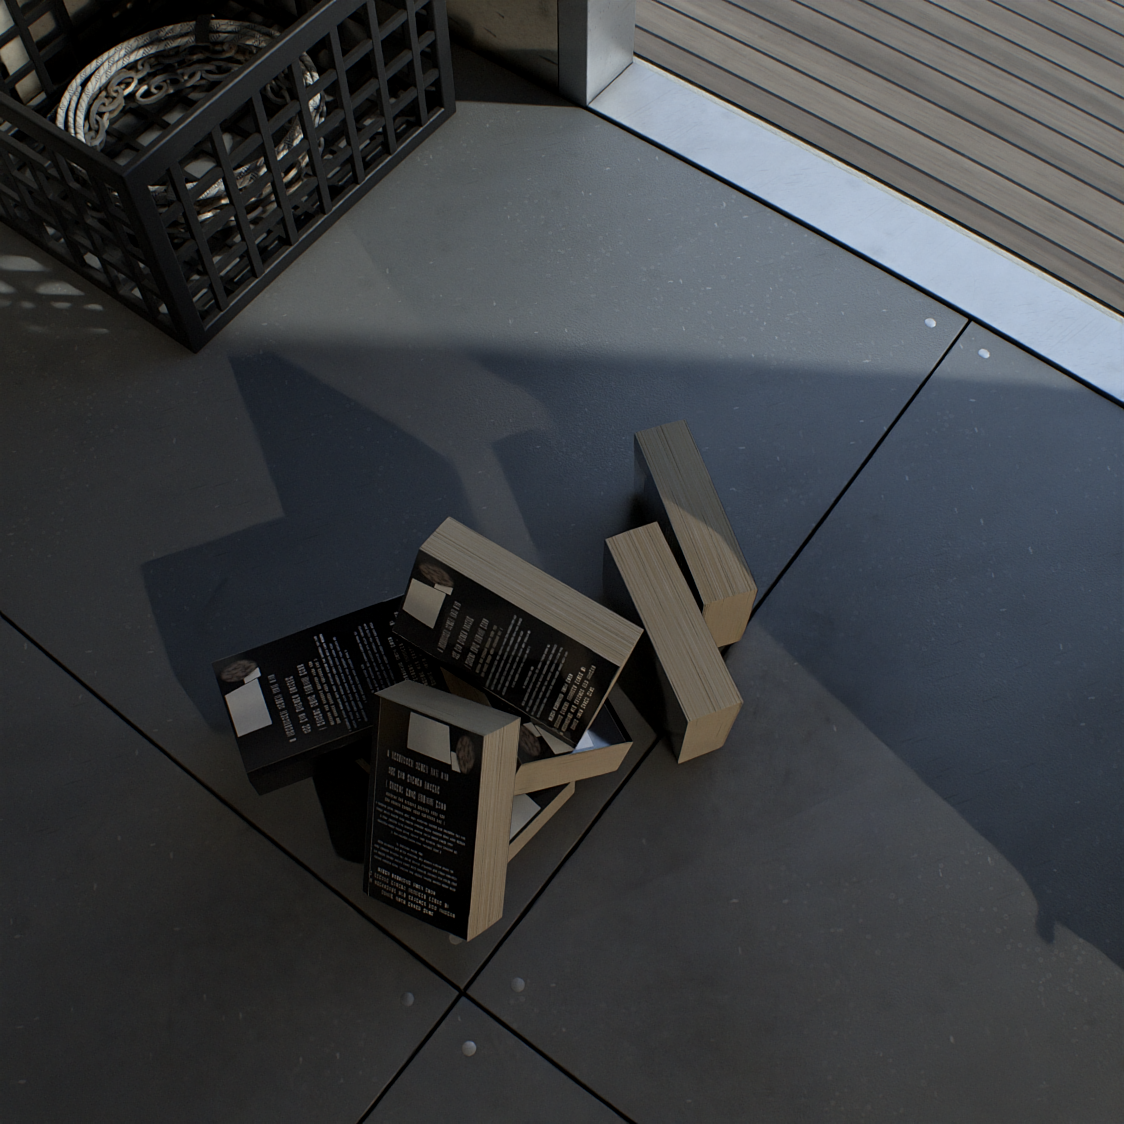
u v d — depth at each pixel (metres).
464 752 0.932
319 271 1.333
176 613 1.163
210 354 1.289
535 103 1.435
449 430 1.244
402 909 0.999
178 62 1.470
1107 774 1.083
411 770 0.964
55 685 1.133
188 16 1.514
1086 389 1.257
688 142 1.399
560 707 0.985
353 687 1.029
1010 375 1.265
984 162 1.391
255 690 1.027
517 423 1.246
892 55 1.466
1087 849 1.054
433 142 1.411
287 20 1.480
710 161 1.386
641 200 1.369
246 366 1.281
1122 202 1.365
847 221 1.347
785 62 1.461
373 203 1.373
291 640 1.046
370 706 1.023
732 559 1.059
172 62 1.430
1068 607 1.153
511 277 1.325
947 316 1.297
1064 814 1.068
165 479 1.225
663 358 1.277
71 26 1.390
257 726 1.015
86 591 1.174
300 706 1.022
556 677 0.968
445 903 0.972
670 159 1.394
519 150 1.403
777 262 1.329
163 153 1.080
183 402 1.264
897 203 1.358
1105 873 1.045
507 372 1.273
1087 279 1.318
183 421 1.254
